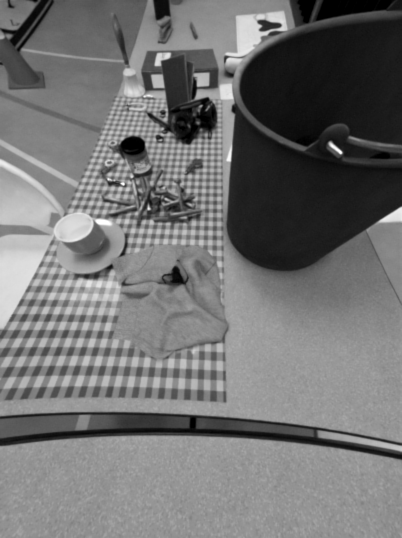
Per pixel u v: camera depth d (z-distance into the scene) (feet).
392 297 1.279
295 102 1.192
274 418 1.002
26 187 1.956
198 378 1.078
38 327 1.224
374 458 0.953
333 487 0.911
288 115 1.242
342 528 0.871
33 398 1.063
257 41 3.087
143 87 2.602
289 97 1.165
